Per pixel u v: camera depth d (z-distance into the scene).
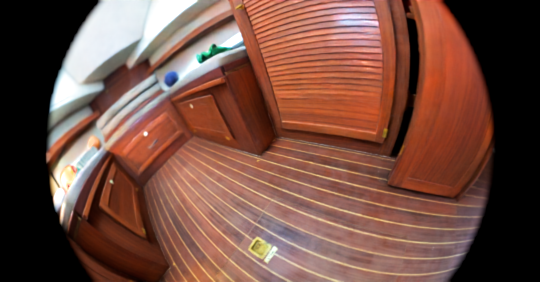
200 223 0.550
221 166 0.841
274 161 0.745
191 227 0.539
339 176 0.552
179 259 0.399
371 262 0.249
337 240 0.360
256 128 0.743
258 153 0.797
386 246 0.263
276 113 0.746
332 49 0.377
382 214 0.356
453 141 0.144
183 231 0.525
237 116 0.659
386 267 0.206
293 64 0.503
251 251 0.410
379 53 0.286
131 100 0.776
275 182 0.636
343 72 0.416
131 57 0.883
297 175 0.630
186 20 0.886
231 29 1.031
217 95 0.629
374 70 0.338
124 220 0.324
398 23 0.171
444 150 0.183
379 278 0.189
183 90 0.805
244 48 0.591
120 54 0.641
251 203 0.581
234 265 0.373
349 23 0.275
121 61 0.786
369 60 0.328
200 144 1.172
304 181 0.593
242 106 0.633
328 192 0.515
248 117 0.679
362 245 0.310
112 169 0.512
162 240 0.486
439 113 0.160
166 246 0.456
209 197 0.668
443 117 0.153
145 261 0.261
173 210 0.647
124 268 0.151
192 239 0.484
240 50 0.571
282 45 0.462
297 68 0.508
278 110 0.724
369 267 0.239
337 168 0.587
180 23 0.876
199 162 0.952
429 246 0.146
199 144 1.179
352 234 0.355
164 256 0.402
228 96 0.589
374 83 0.368
